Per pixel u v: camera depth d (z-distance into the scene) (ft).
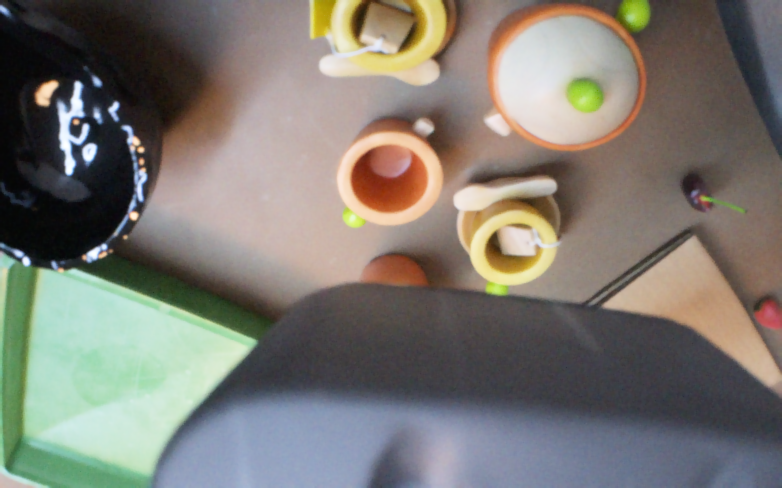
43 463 1.552
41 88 0.609
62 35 0.470
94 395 1.378
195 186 0.901
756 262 1.084
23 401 1.350
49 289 1.033
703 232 1.027
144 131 0.591
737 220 0.985
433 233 1.052
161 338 1.227
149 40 0.622
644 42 0.662
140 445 1.603
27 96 0.611
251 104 0.768
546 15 0.497
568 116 0.594
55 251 0.754
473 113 0.819
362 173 0.861
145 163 0.624
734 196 0.930
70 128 0.680
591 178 0.934
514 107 0.616
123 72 0.549
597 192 0.962
